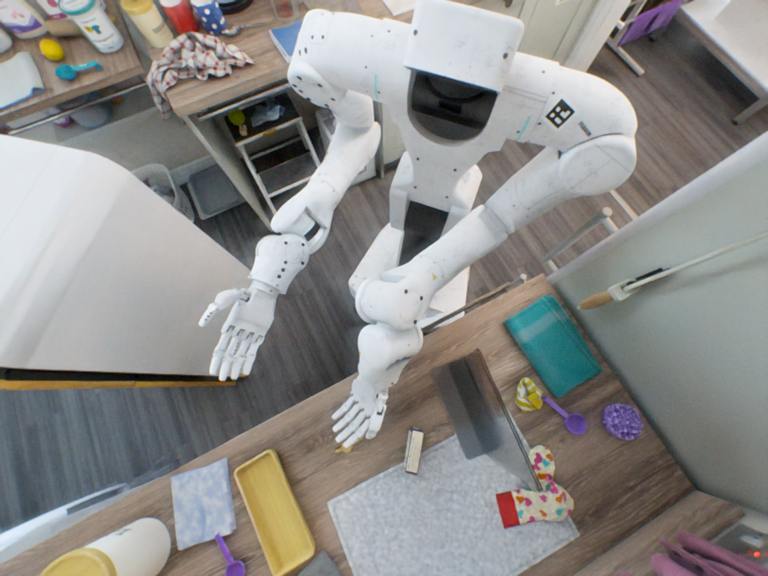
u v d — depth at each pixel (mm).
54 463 1550
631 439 716
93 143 1562
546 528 688
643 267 597
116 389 1647
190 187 1962
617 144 413
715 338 535
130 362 914
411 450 668
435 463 724
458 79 366
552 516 674
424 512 697
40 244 674
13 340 636
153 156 1764
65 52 1090
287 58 1071
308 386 1649
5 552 755
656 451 733
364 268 1428
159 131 1662
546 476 705
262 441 742
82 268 726
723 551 541
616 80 2225
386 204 1951
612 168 439
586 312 801
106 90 1359
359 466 726
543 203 552
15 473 1538
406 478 716
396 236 1473
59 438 1582
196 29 1104
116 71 1065
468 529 688
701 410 626
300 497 709
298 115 1561
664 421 729
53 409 1620
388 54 426
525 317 805
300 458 731
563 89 403
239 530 692
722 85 2209
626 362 753
